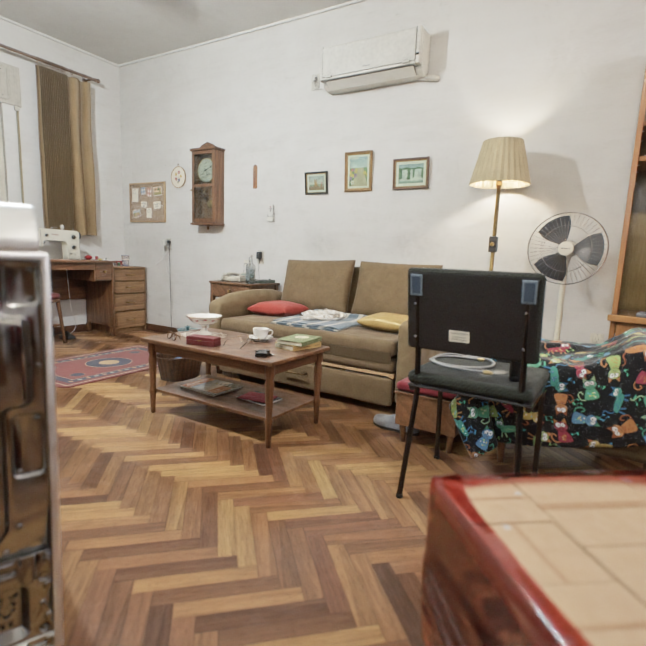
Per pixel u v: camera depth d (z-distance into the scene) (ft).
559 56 9.613
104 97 16.290
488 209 10.605
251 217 14.205
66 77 14.693
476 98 10.511
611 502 2.914
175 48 14.990
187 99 15.082
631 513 2.803
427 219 11.361
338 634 3.731
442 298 5.311
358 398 9.233
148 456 6.751
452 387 5.498
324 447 7.297
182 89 15.151
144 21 13.341
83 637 3.627
